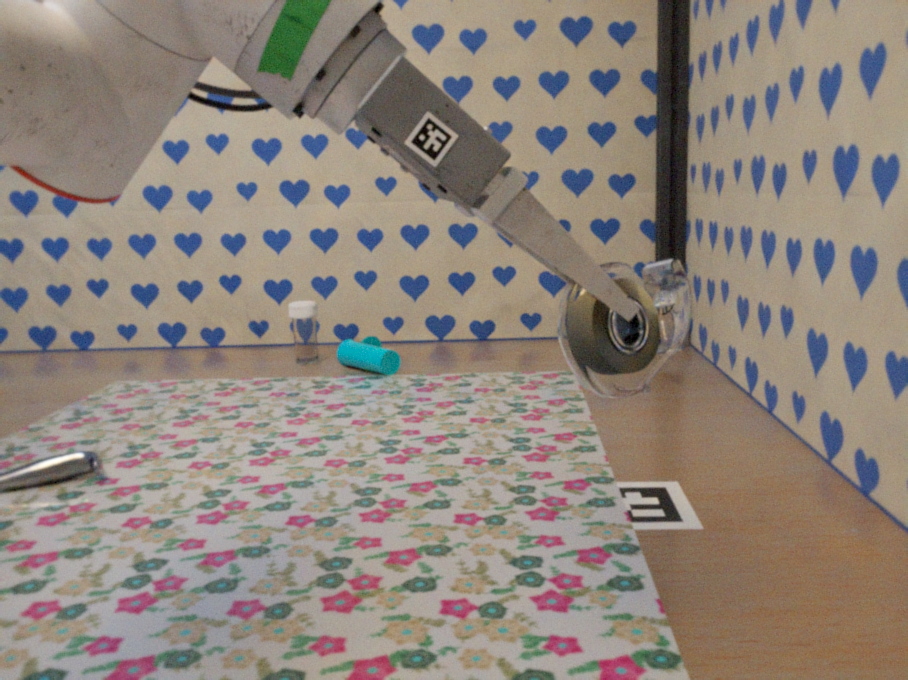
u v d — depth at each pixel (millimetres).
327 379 1040
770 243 807
